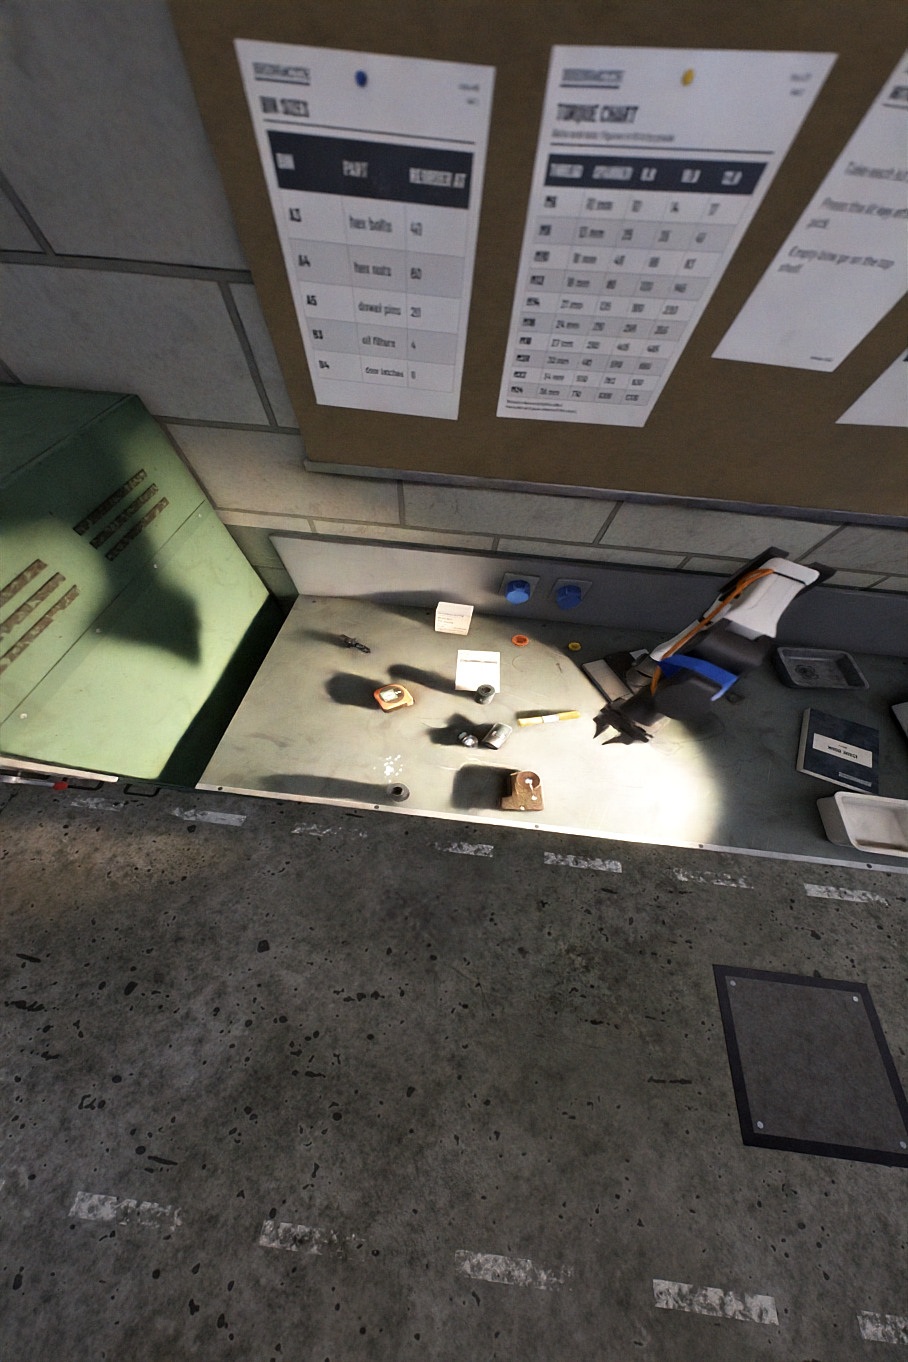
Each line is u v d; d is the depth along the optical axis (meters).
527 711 0.893
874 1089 1.172
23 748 0.532
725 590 0.622
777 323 0.431
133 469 0.616
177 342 0.529
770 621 0.474
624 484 0.642
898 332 0.427
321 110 0.334
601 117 0.322
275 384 0.567
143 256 0.449
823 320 0.424
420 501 0.740
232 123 0.346
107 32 0.318
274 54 0.312
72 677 0.582
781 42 0.285
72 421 0.545
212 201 0.401
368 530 0.830
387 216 0.388
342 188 0.374
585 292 0.425
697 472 0.607
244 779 0.782
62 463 0.513
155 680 0.745
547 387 0.517
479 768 0.813
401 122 0.335
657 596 0.904
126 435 0.594
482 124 0.332
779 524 0.696
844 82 0.296
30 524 0.490
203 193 0.397
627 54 0.295
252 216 0.399
